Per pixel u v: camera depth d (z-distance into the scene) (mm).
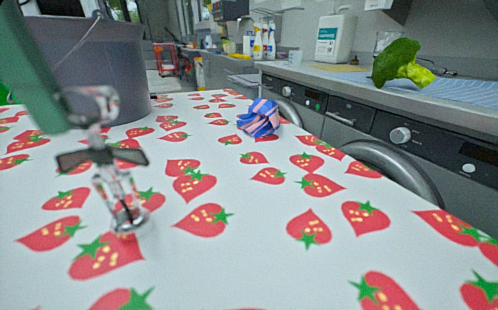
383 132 637
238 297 181
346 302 180
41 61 151
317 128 917
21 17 139
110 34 430
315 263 211
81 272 198
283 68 986
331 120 830
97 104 472
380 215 272
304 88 931
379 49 705
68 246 222
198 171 352
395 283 195
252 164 376
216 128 520
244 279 195
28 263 205
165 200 288
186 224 252
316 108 882
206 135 482
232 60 1748
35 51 147
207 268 204
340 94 758
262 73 1261
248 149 426
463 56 879
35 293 181
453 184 507
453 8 876
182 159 385
